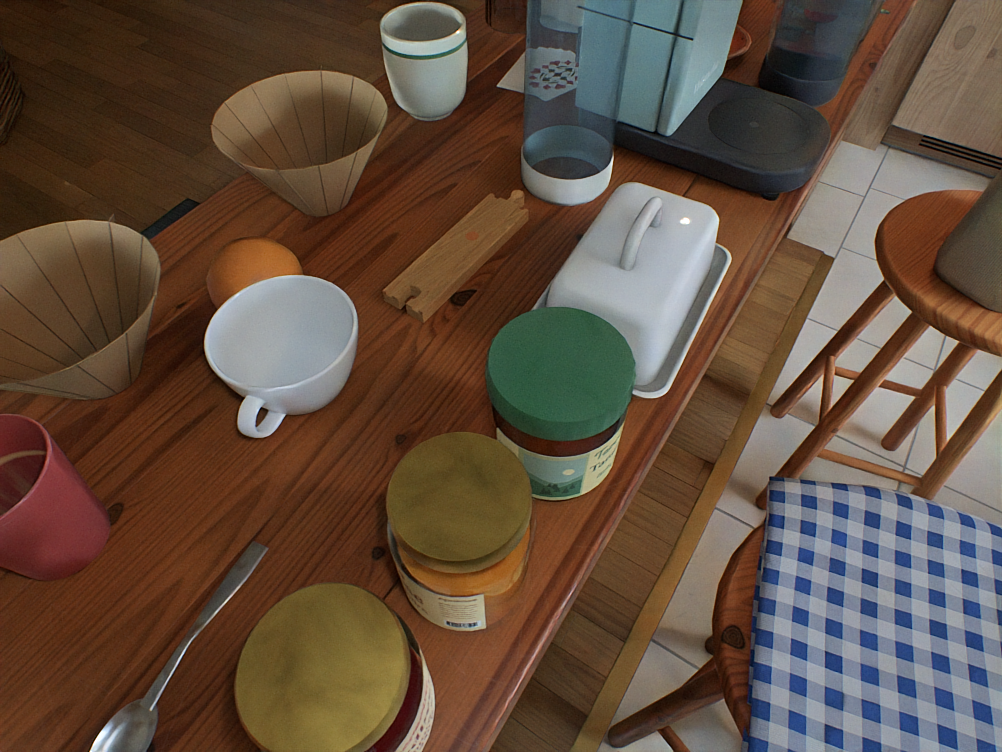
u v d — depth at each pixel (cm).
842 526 65.7
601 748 107.3
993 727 55.2
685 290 45.0
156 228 182.4
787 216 57.7
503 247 55.4
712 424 144.5
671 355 47.2
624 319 42.5
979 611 60.9
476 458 31.4
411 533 29.1
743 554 64.7
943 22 172.6
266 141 57.1
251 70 234.2
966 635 59.6
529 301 51.7
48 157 204.0
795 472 121.0
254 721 24.7
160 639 36.6
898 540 64.9
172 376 47.5
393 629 26.6
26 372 44.2
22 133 211.7
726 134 59.9
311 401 41.9
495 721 34.1
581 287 43.6
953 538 64.9
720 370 153.3
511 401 33.9
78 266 46.5
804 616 60.6
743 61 73.3
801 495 67.8
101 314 48.0
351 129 58.0
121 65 236.7
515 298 51.9
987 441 141.6
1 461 37.4
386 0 266.0
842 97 68.8
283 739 24.3
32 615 37.4
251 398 40.1
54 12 261.2
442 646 36.3
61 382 39.4
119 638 36.6
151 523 40.7
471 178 61.0
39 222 185.7
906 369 153.2
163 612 37.4
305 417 45.3
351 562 39.1
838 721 55.5
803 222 184.2
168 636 36.7
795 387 135.2
